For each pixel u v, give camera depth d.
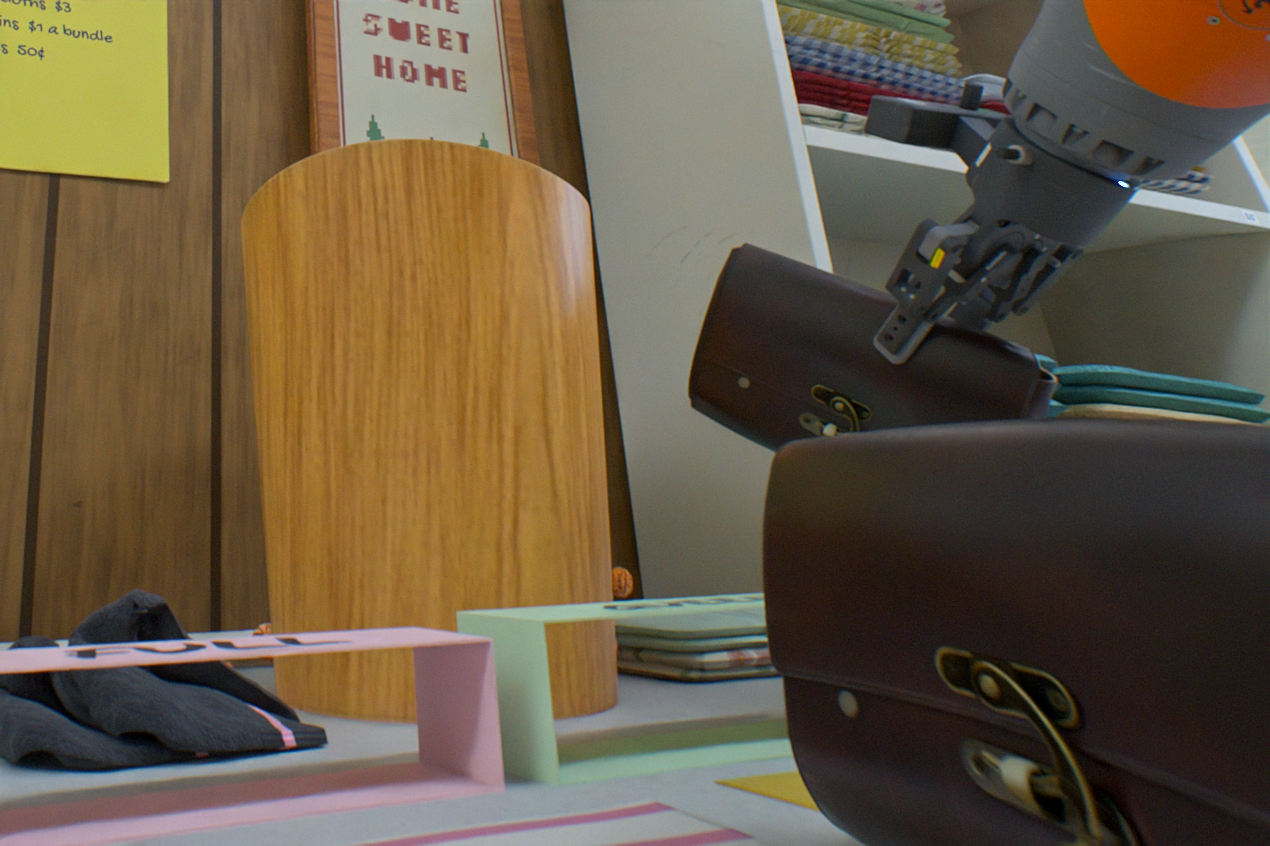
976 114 0.749
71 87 0.991
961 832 0.360
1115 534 0.330
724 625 0.767
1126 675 0.323
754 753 0.533
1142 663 0.320
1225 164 1.330
